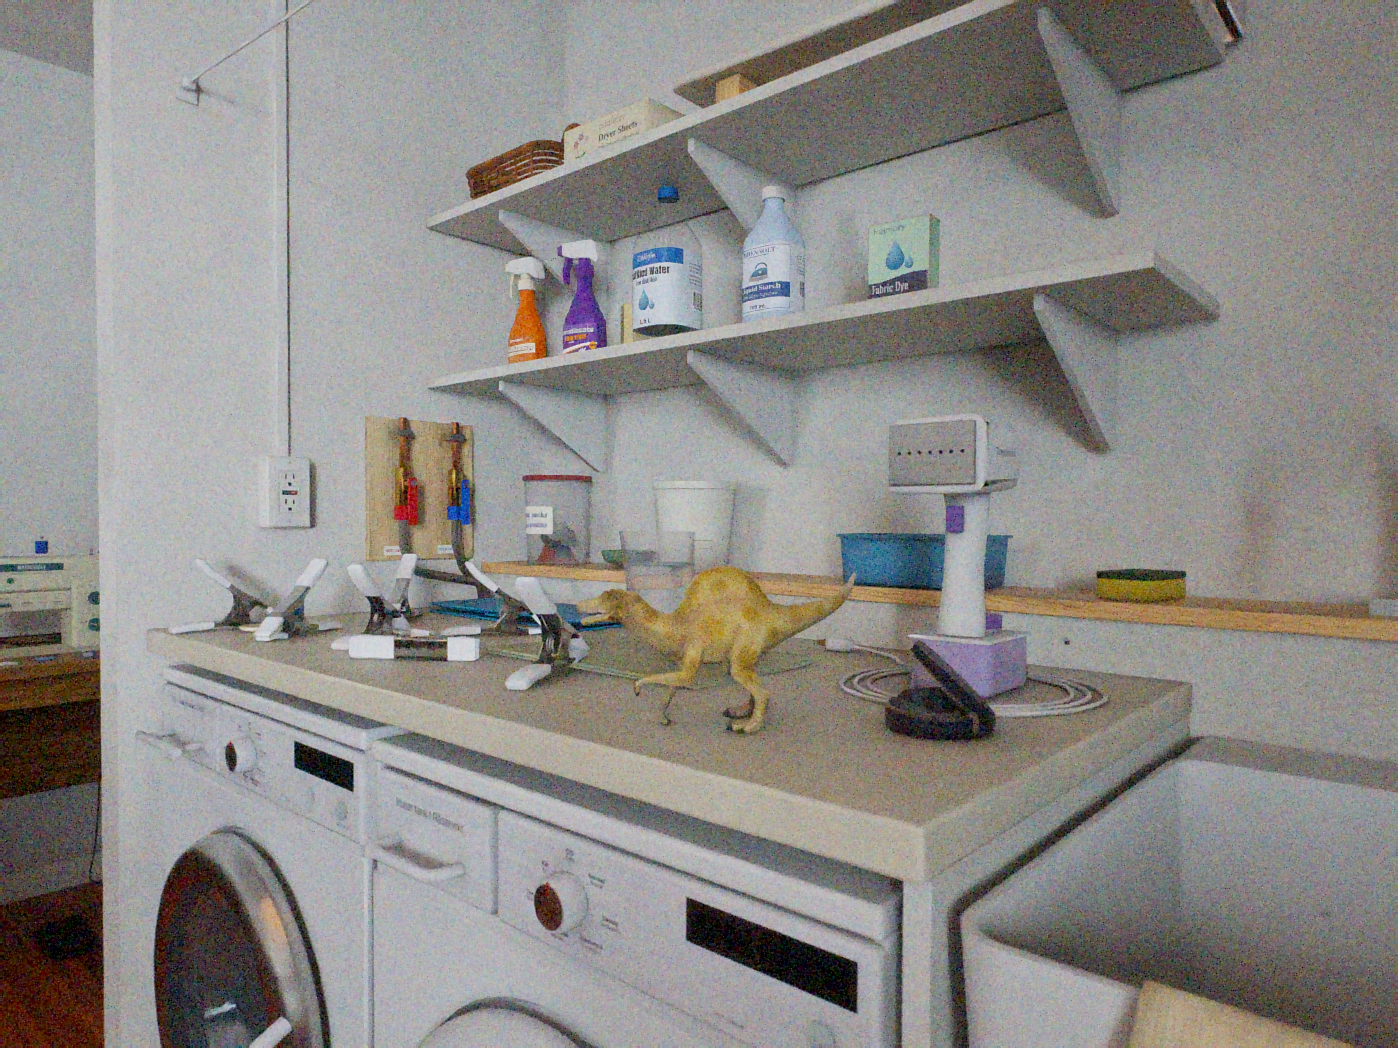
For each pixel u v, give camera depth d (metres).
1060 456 1.195
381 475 1.618
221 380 1.423
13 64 2.461
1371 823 0.745
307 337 1.525
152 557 1.355
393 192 1.638
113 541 1.325
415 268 1.675
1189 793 0.826
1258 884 0.796
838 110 1.186
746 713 0.770
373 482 1.606
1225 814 0.815
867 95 1.144
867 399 1.389
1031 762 0.633
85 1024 1.897
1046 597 1.052
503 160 1.599
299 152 1.509
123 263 1.319
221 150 1.417
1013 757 0.646
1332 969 0.758
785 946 0.574
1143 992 0.413
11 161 2.462
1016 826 0.602
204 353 1.404
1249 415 1.050
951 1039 0.534
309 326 1.527
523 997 0.765
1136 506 1.133
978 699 0.705
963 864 0.542
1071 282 0.907
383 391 1.631
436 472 1.702
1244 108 1.049
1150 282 0.906
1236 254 1.057
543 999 0.747
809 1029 0.558
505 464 1.836
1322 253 1.001
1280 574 1.032
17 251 2.476
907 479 0.855
